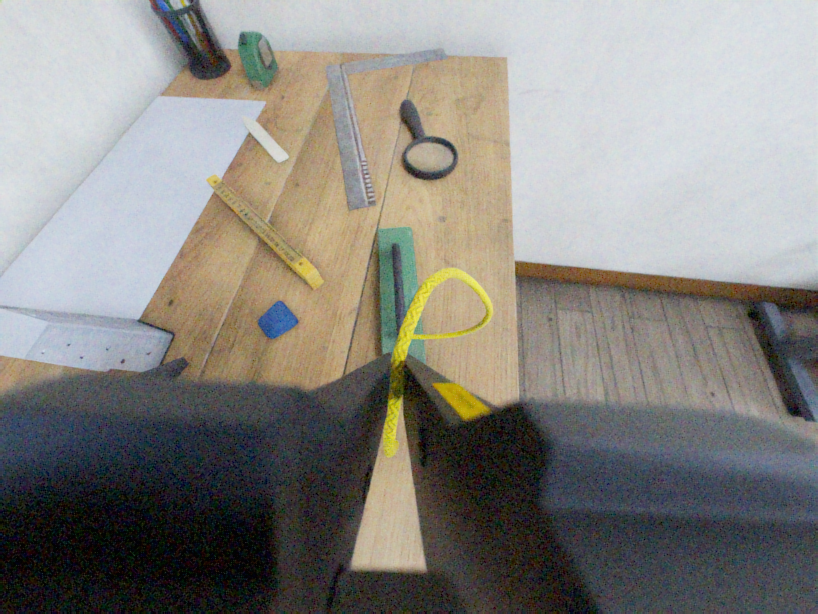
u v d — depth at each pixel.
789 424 0.992
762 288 1.106
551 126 0.668
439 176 0.389
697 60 0.521
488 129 0.437
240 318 0.314
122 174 0.425
